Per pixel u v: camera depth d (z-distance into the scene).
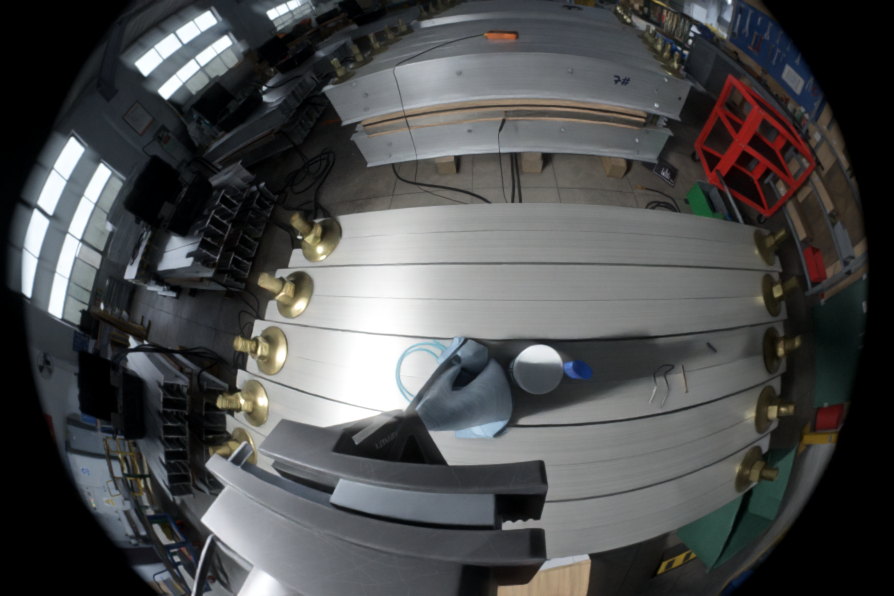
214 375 1.278
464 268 0.544
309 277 0.618
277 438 0.061
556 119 1.005
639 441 0.338
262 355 0.514
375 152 1.406
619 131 1.016
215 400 1.014
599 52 0.681
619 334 0.426
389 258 0.592
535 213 0.558
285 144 1.937
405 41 1.021
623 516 0.278
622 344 0.418
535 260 0.518
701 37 0.779
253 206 1.482
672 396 0.349
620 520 0.276
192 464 0.770
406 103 1.070
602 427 0.371
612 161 1.157
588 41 0.742
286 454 0.054
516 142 1.259
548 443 0.386
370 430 0.080
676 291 0.420
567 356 0.437
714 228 0.435
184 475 0.643
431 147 1.359
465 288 0.528
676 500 0.247
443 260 0.561
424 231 0.599
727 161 0.736
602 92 0.834
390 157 1.447
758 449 0.181
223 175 1.267
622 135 1.034
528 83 0.896
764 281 0.328
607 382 0.400
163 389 0.735
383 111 1.109
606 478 0.328
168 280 1.367
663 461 0.302
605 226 0.511
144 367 0.781
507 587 0.272
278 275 0.658
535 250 0.526
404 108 1.078
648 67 0.608
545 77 0.846
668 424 0.331
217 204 1.161
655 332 0.406
